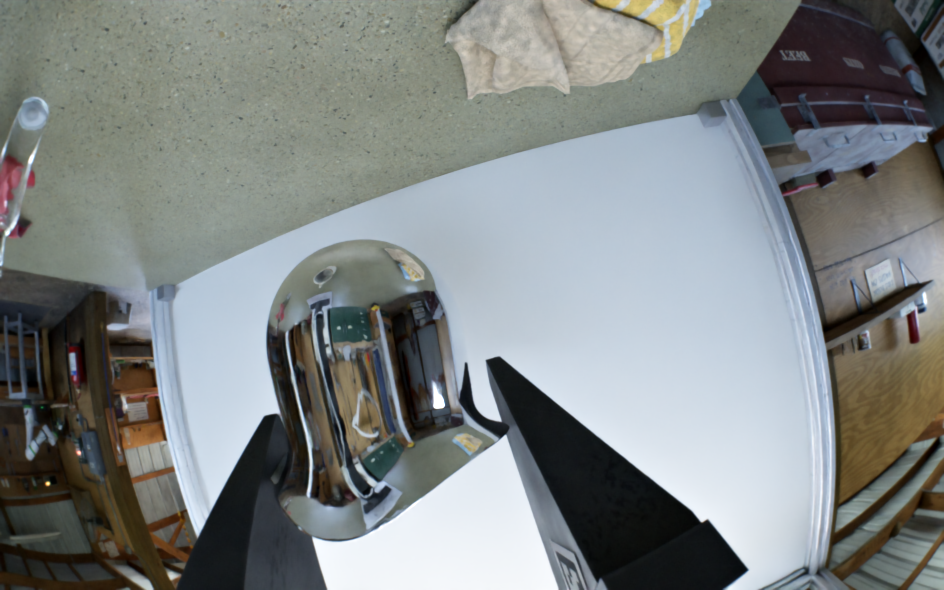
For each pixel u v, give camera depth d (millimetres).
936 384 906
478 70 370
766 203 489
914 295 891
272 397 649
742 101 731
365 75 346
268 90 316
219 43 230
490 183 613
